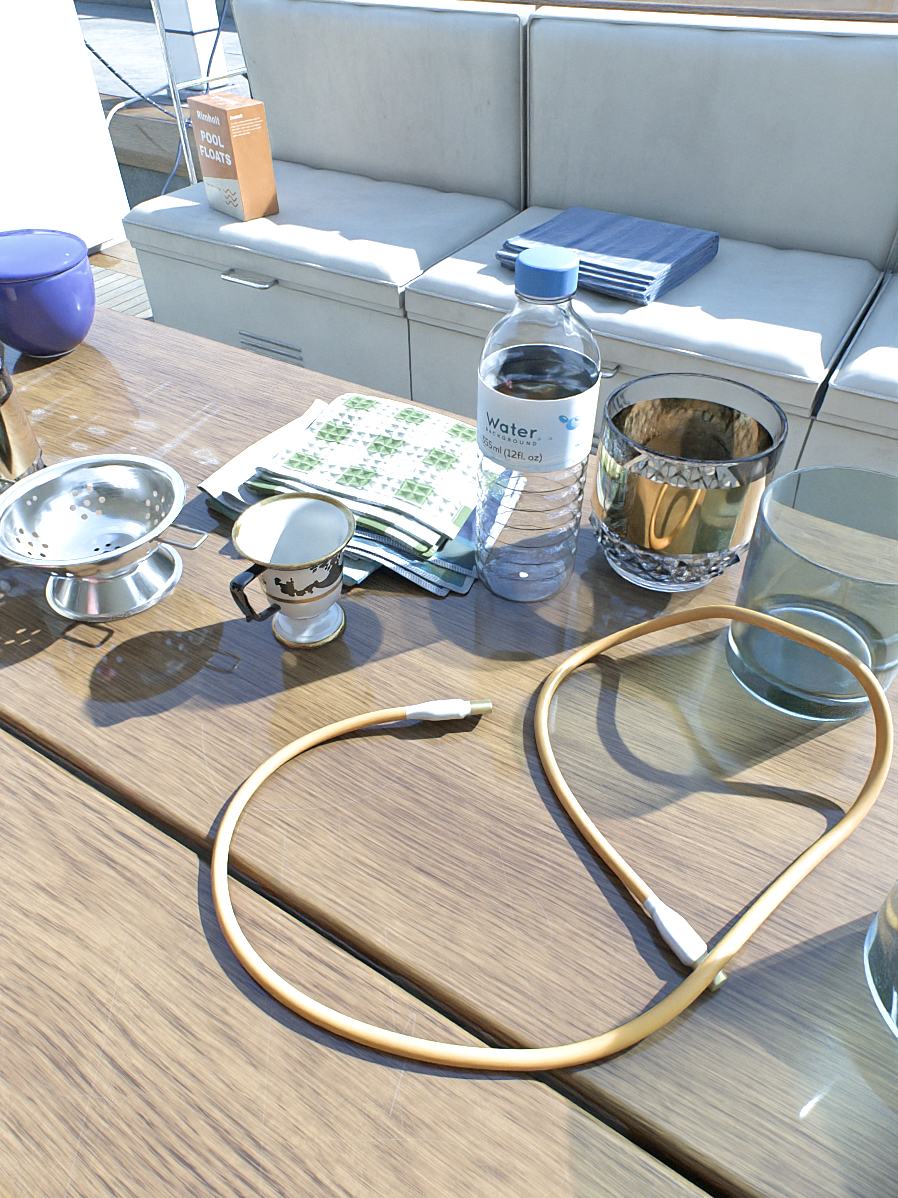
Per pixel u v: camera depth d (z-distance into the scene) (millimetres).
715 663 404
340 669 404
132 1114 264
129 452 557
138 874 324
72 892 320
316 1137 258
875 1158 252
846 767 357
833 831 327
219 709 386
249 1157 255
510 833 334
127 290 2623
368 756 364
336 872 323
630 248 1417
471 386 1553
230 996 289
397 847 330
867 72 1293
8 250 609
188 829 340
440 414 591
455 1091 266
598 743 368
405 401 606
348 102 1812
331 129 1883
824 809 341
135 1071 273
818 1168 250
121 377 639
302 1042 278
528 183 1741
